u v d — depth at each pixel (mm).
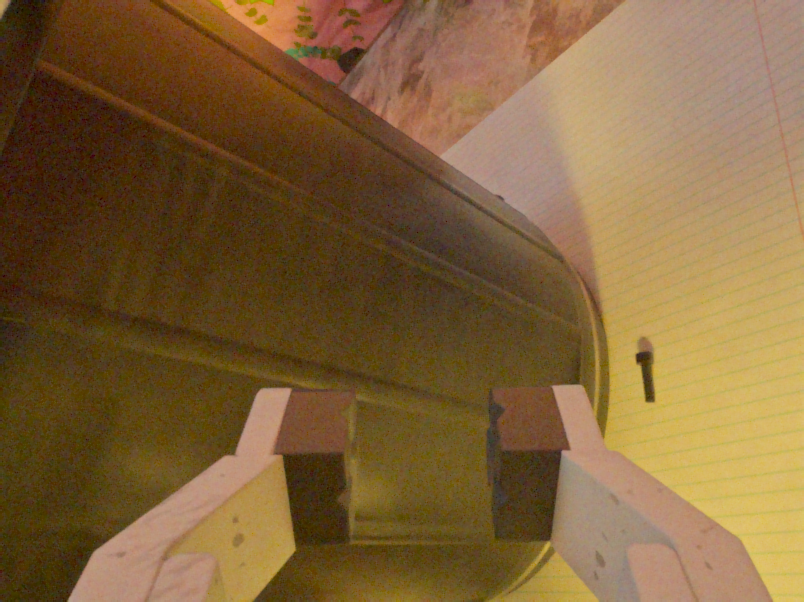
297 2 726
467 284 259
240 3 731
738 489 254
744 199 290
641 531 79
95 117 175
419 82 629
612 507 83
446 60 592
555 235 392
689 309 297
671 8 365
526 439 92
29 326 160
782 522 237
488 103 506
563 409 98
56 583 183
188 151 190
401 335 232
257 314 197
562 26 451
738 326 274
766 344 262
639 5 389
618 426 311
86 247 168
